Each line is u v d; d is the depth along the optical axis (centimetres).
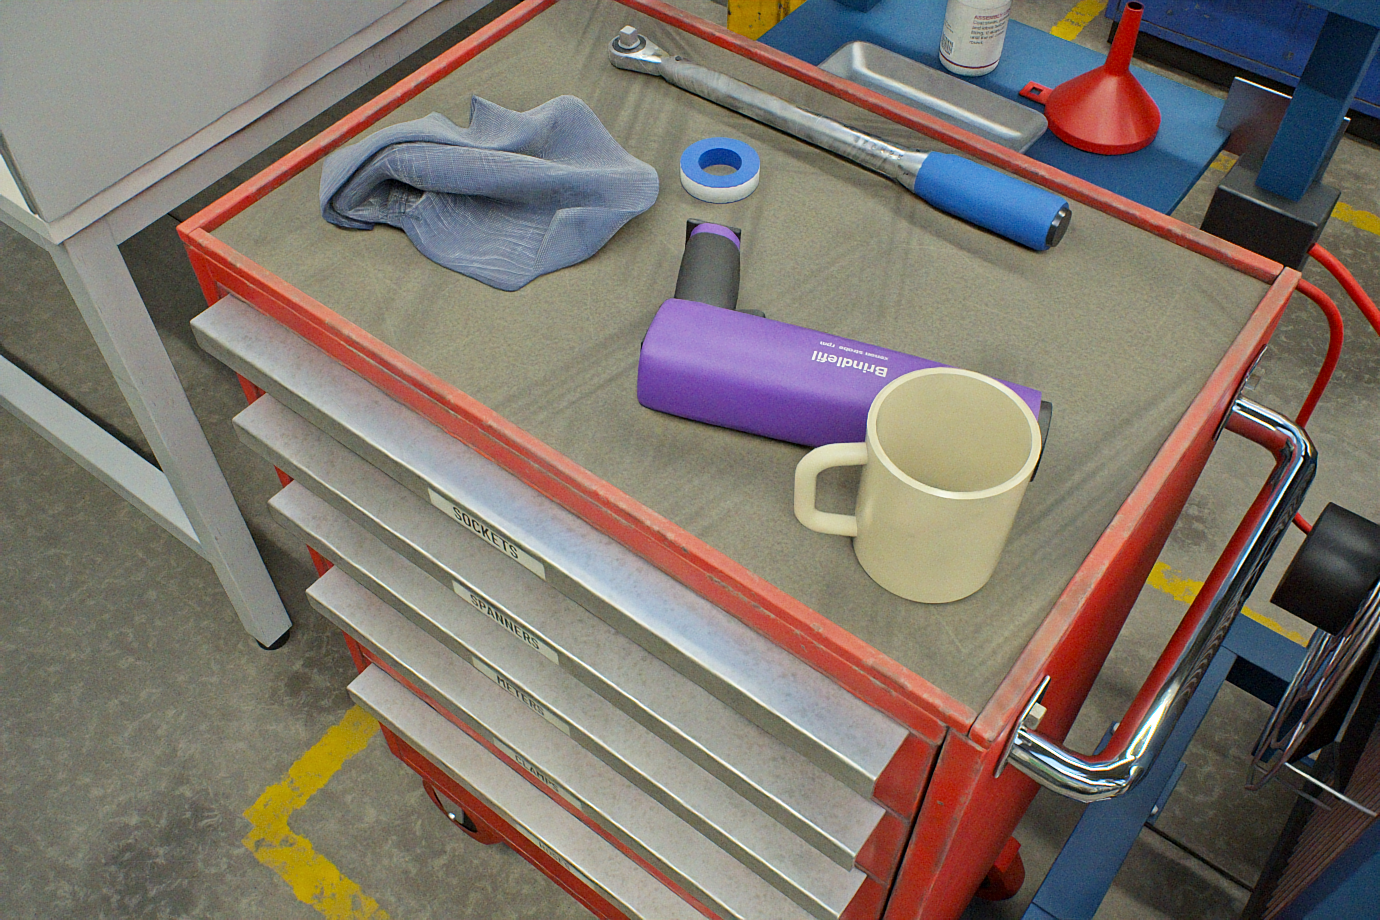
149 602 172.0
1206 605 72.7
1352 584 85.2
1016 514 62.1
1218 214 111.6
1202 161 109.6
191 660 166.4
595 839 110.2
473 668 101.9
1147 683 70.2
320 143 87.6
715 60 95.5
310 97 126.5
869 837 74.9
